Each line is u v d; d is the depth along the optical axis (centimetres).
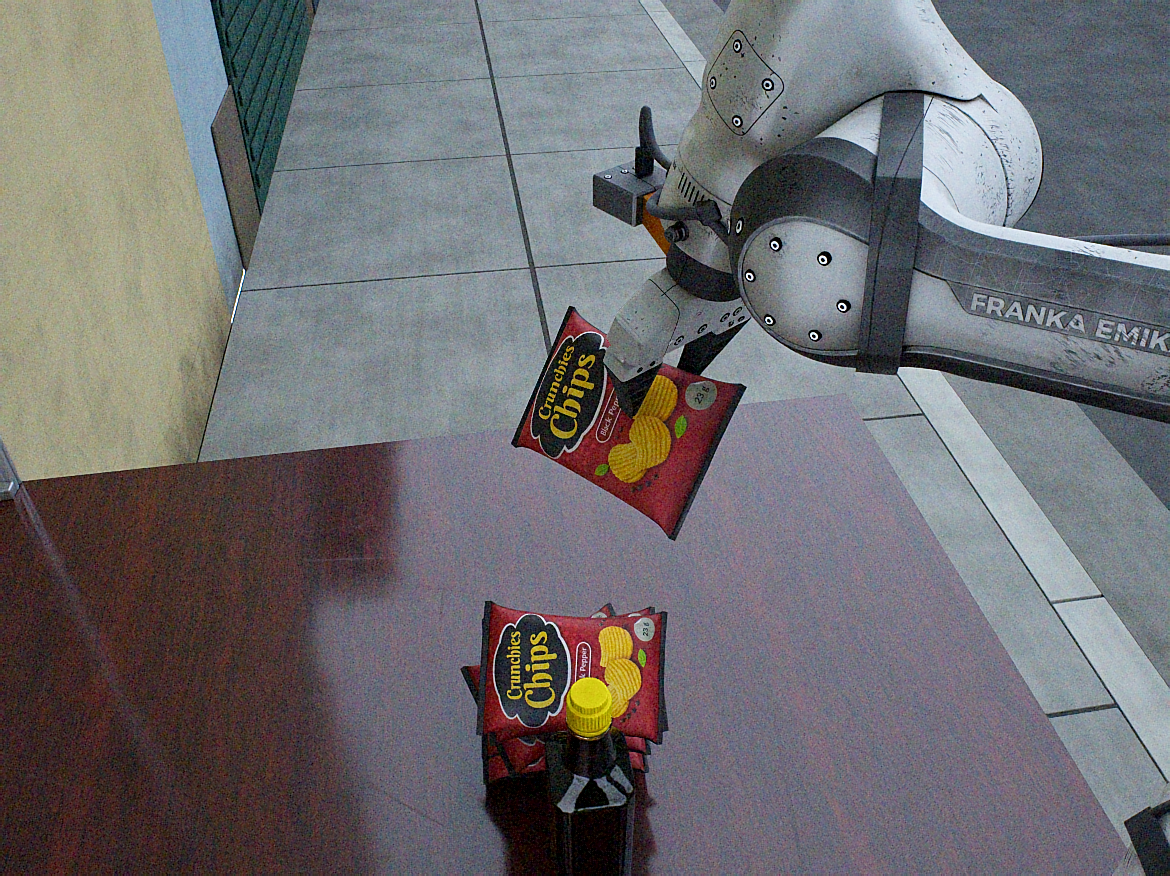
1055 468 270.6
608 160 435.6
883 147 40.7
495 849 96.1
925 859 94.7
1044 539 248.8
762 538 129.8
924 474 268.9
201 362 290.0
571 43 568.5
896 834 96.9
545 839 96.9
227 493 137.4
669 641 116.4
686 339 63.7
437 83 516.8
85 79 213.2
